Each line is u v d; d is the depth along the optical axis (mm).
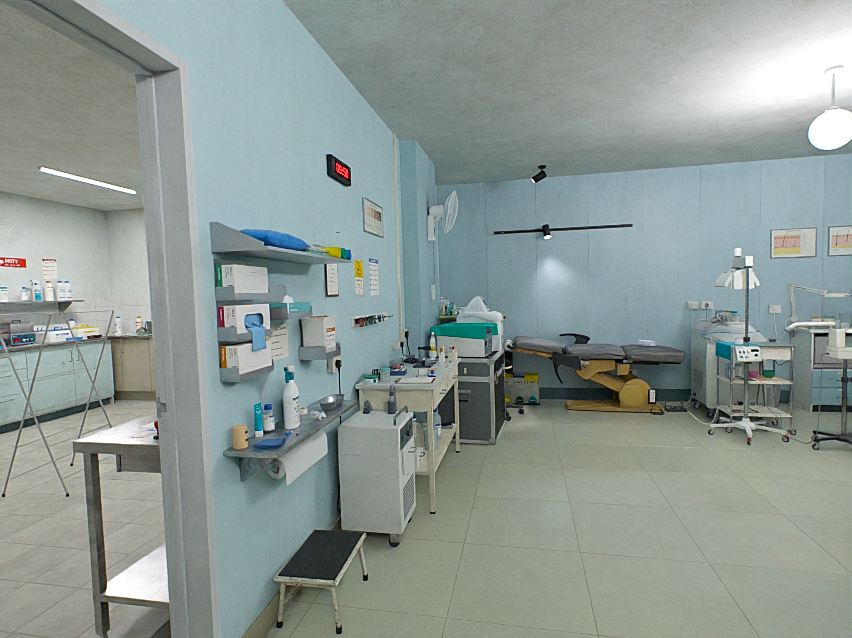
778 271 5290
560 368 5838
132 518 2991
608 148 4615
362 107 3235
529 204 5787
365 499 2542
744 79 3156
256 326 1769
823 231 5178
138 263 6970
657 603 2042
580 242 5695
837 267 5173
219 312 1666
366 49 2617
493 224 5890
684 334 5527
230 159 1759
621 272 5623
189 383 1564
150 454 1792
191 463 1583
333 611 1917
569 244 5722
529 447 4103
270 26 2059
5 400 5049
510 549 2499
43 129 3679
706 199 5389
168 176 1530
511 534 2651
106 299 6994
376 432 2505
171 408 1571
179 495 1591
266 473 1964
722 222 5371
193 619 1621
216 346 1660
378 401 2950
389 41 2541
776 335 5289
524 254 5837
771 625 1895
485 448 4111
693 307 5456
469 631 1906
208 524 1591
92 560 1894
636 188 5530
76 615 2082
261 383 1938
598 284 5684
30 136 3824
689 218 5437
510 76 2999
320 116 2555
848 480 3243
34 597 2220
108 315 7023
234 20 1801
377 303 3489
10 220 5718
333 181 2715
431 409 2880
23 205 5869
